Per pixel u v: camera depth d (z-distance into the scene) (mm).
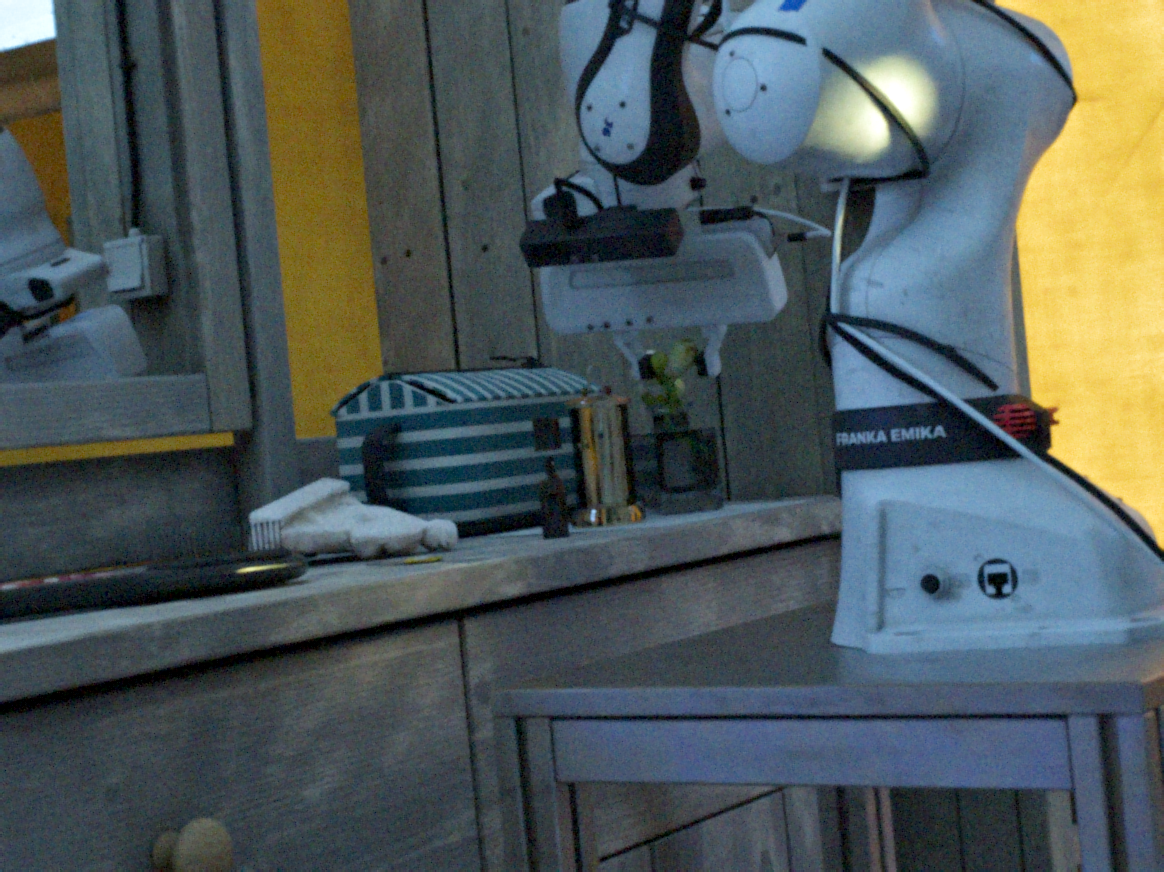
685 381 2011
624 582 1573
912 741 1125
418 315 2181
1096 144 3129
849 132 1261
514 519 1788
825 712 1149
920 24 1275
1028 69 1330
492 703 1267
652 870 1571
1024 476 1271
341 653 1308
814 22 1247
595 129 1579
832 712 1147
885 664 1212
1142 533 1254
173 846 1167
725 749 1186
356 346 2244
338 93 2247
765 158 1276
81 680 1116
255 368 1855
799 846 1744
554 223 1682
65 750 1125
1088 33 3128
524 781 1264
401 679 1353
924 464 1282
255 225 1862
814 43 1241
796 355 1946
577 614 1516
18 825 1096
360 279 2254
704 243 1723
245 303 1858
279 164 2160
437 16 2148
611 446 1680
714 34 1540
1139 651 1167
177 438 2015
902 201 1356
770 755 1171
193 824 1158
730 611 1687
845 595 1323
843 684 1145
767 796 1712
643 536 1564
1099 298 3138
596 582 1976
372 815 1320
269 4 2166
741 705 1176
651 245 1639
